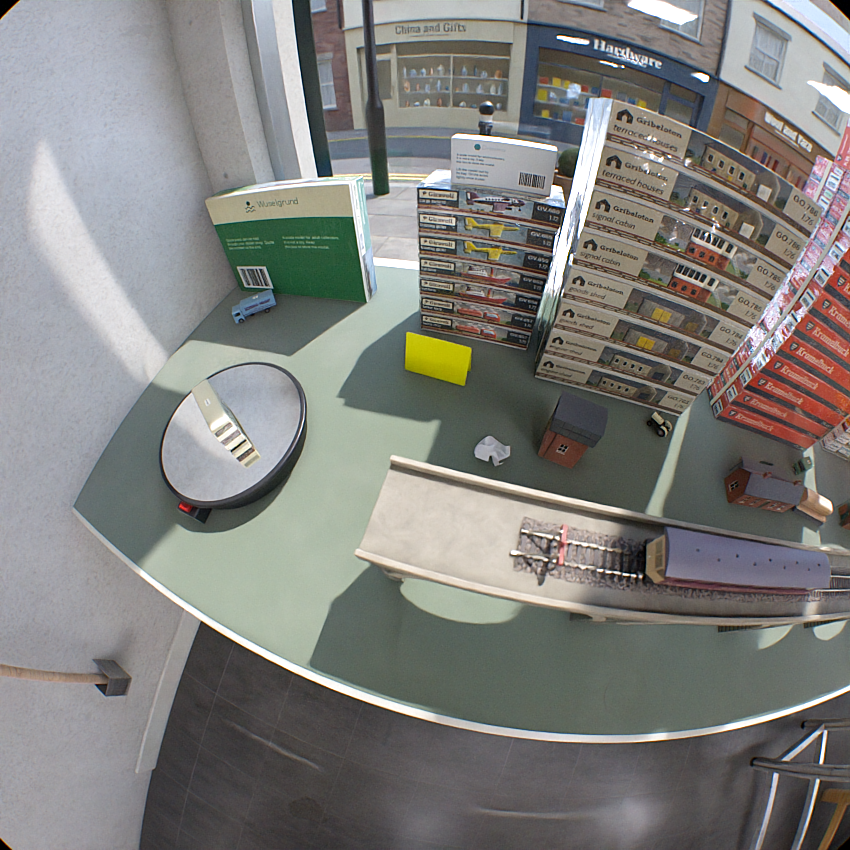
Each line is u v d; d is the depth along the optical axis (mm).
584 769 573
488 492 255
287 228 562
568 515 242
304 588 375
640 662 303
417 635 346
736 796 325
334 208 507
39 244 245
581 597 206
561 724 273
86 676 353
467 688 308
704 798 380
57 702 270
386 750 652
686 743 545
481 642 339
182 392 562
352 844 448
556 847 408
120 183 346
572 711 281
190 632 781
